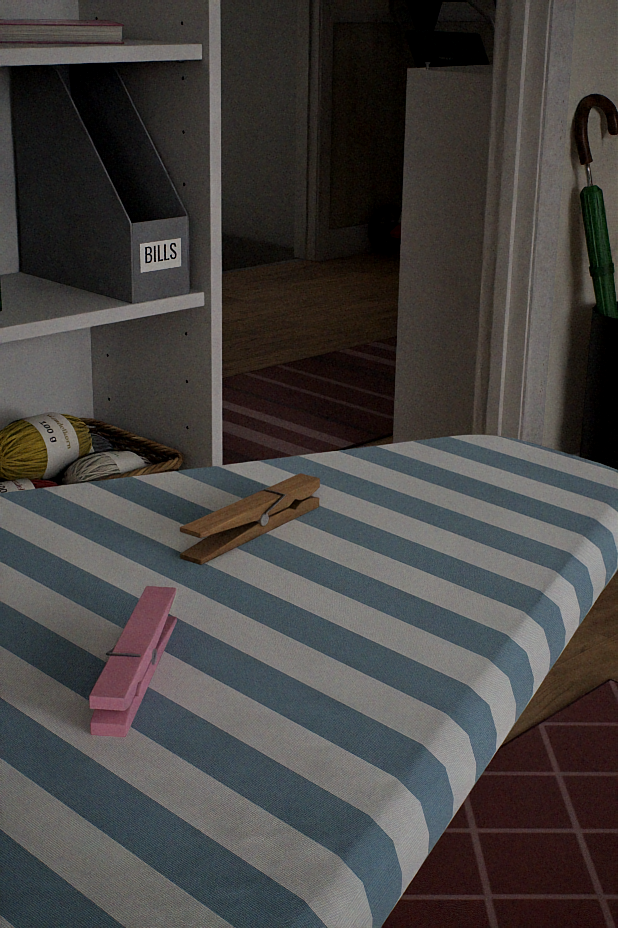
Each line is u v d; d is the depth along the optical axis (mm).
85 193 1686
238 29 5730
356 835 334
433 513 536
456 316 2971
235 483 564
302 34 5321
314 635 434
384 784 355
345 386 3831
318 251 5536
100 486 558
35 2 1751
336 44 5335
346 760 365
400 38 5573
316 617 447
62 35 1581
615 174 2814
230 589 466
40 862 321
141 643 401
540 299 2720
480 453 605
